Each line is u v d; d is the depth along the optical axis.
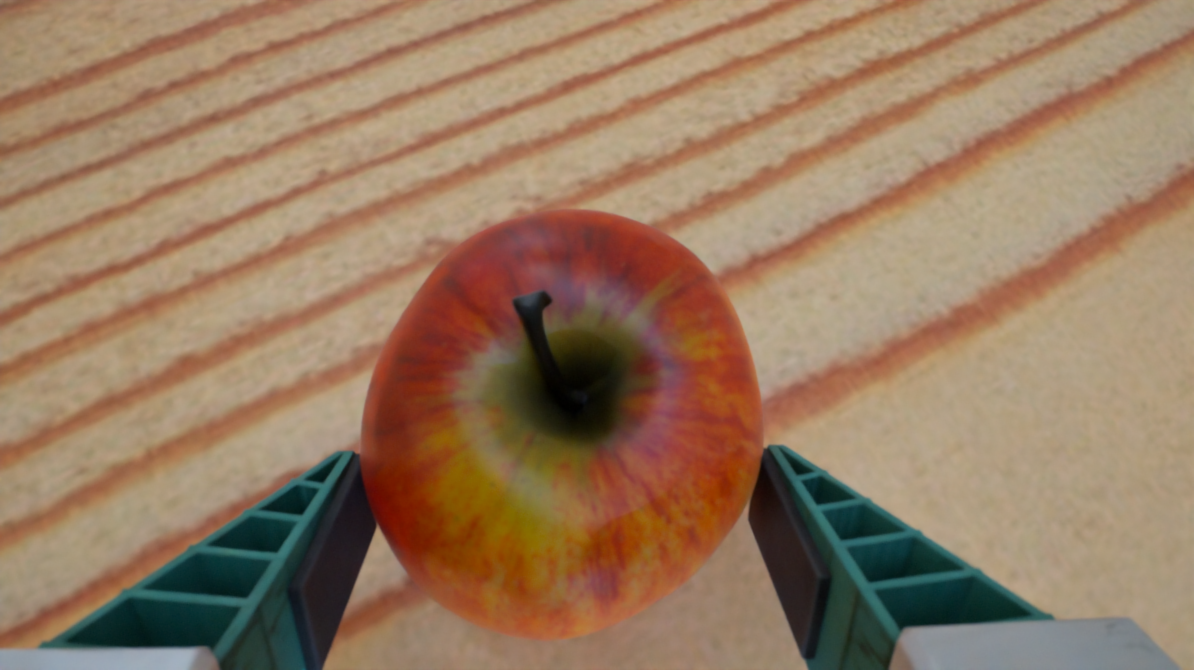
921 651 0.067
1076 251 0.179
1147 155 0.192
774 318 0.166
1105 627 0.069
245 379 0.151
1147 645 0.067
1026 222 0.181
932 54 0.198
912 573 0.093
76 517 0.138
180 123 0.171
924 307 0.170
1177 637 0.148
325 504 0.100
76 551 0.136
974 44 0.201
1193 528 0.156
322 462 0.110
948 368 0.165
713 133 0.182
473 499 0.087
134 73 0.175
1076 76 0.200
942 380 0.164
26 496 0.139
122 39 0.178
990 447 0.159
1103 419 0.164
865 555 0.091
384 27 0.186
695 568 0.100
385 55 0.183
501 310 0.094
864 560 0.091
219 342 0.153
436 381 0.092
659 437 0.092
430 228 0.167
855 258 0.173
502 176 0.173
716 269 0.169
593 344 0.095
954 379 0.164
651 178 0.176
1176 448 0.163
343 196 0.168
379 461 0.095
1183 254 0.182
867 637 0.079
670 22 0.194
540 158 0.176
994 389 0.164
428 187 0.170
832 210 0.177
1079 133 0.193
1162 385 0.168
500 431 0.089
